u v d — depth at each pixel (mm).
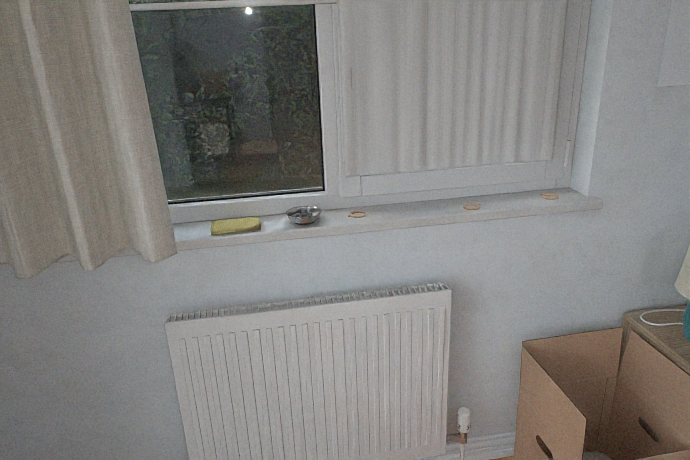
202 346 1505
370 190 1603
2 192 1184
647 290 1817
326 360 1590
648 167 1649
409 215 1557
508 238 1656
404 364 1642
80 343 1544
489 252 1662
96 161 1295
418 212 1577
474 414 1884
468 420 1776
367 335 1583
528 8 1447
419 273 1647
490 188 1691
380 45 1413
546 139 1587
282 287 1587
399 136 1511
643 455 1720
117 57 1143
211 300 1564
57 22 1148
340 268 1597
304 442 1679
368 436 1712
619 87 1540
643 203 1692
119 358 1581
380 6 1376
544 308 1772
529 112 1549
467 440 1913
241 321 1498
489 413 1894
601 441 1907
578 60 1591
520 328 1785
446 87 1483
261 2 1332
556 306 1777
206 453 1636
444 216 1549
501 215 1578
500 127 1550
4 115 1176
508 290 1723
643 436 1711
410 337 1605
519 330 1787
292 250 1551
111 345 1562
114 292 1507
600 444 1911
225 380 1552
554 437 1565
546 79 1523
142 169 1240
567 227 1677
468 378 1823
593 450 1918
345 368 1611
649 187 1675
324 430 1675
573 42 1546
